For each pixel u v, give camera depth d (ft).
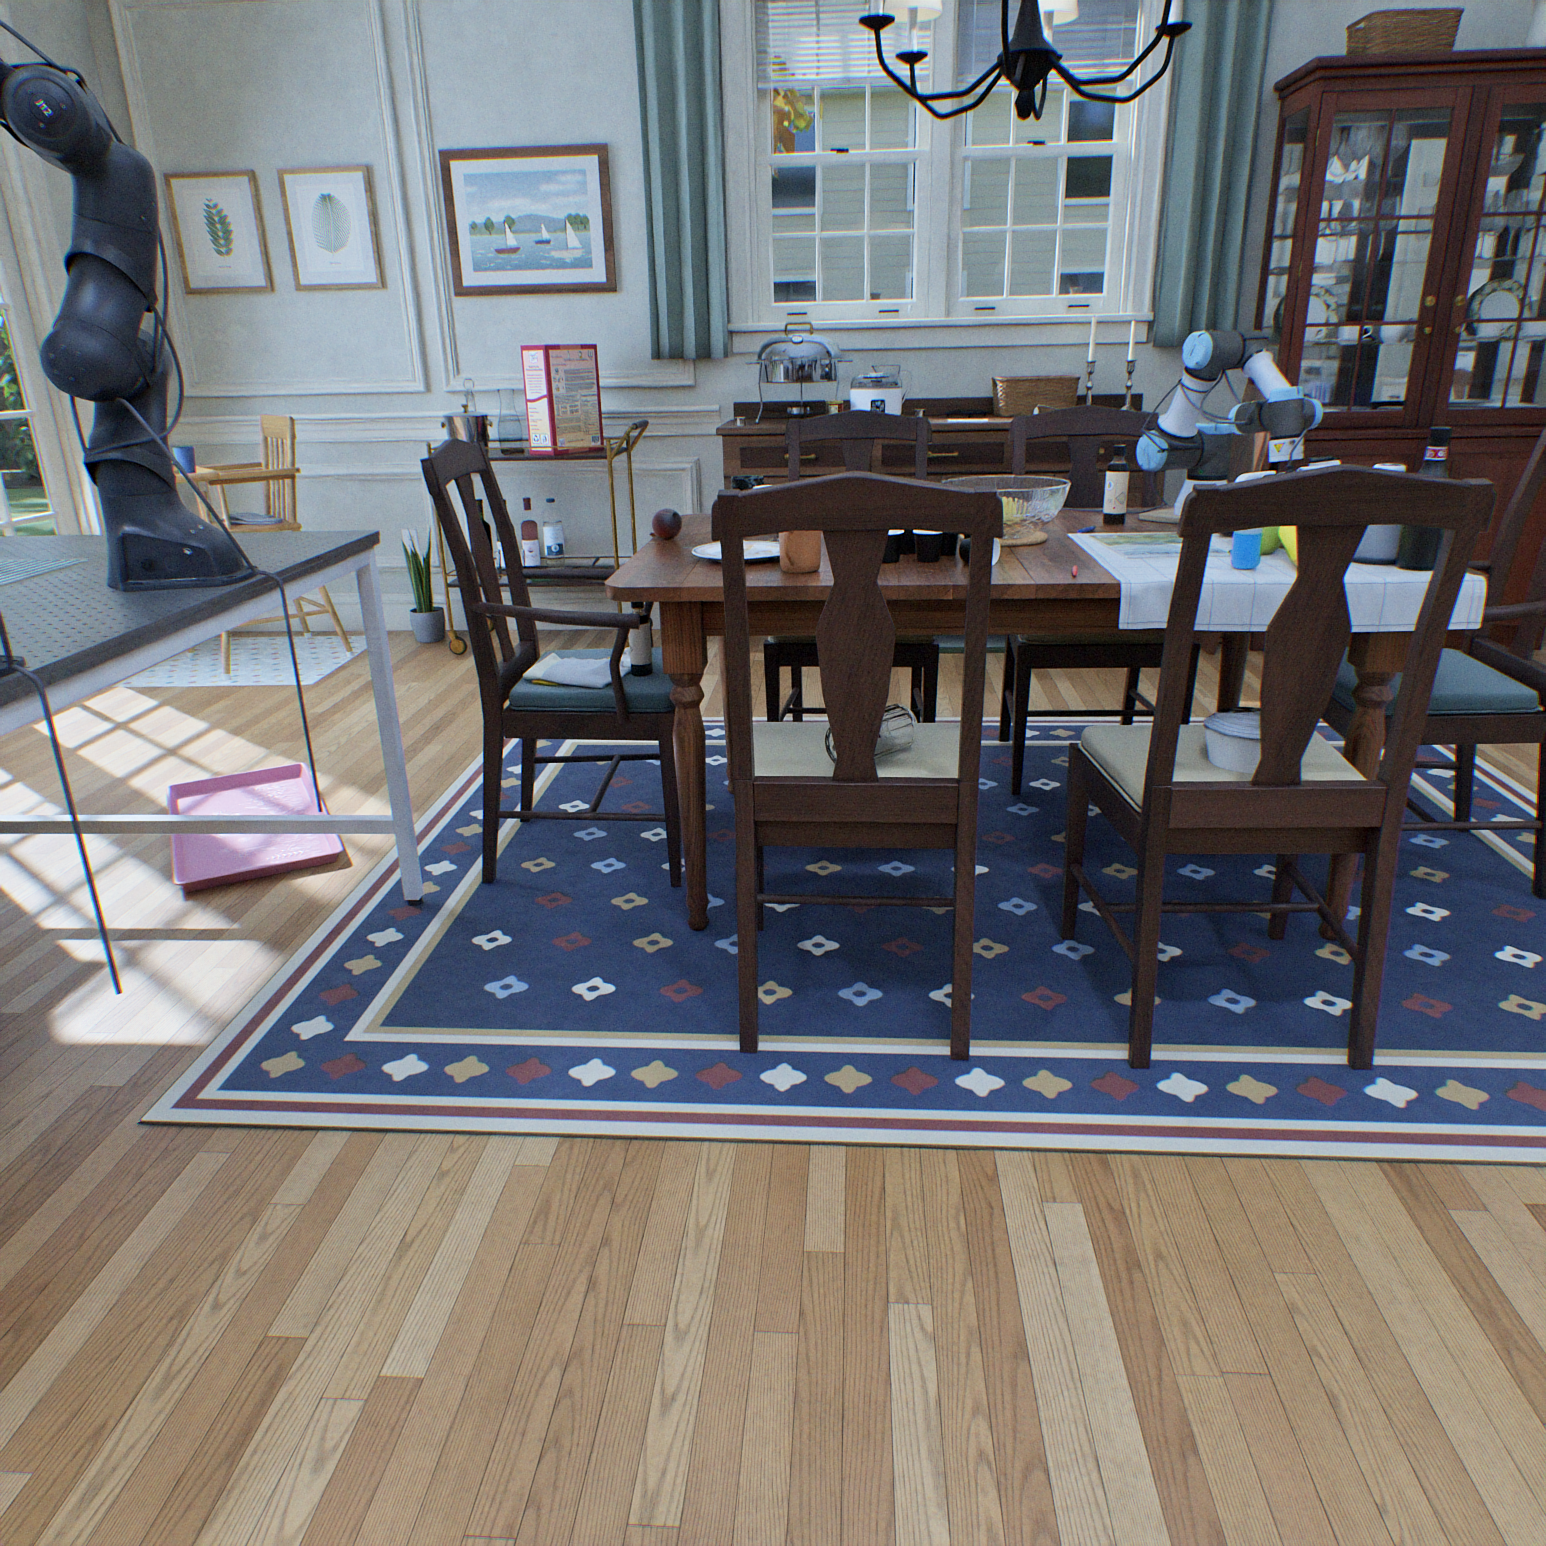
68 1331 4.833
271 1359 4.673
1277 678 5.658
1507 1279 4.913
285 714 13.232
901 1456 4.197
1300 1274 4.967
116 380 5.430
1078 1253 5.112
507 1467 4.193
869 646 5.767
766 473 14.388
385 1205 5.508
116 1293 5.025
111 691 14.350
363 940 7.993
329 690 14.153
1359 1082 6.205
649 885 8.711
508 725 8.346
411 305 15.516
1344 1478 4.075
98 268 5.348
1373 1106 6.009
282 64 14.686
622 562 16.529
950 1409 4.378
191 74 14.807
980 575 5.523
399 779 8.124
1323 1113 5.964
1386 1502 3.987
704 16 13.892
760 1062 6.511
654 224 14.806
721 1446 4.253
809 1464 4.176
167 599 5.552
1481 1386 4.417
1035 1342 4.662
